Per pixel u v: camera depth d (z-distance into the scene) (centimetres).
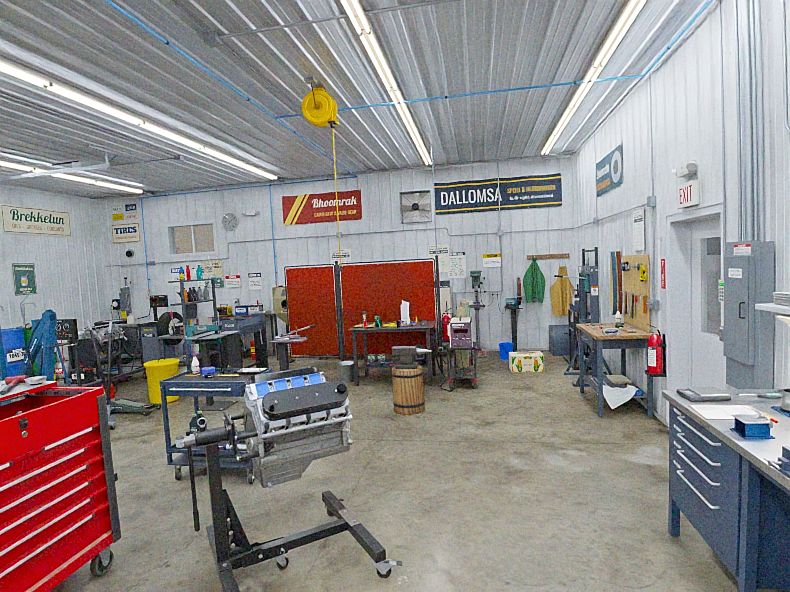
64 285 936.3
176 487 380.7
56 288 917.8
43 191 893.1
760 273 280.9
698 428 237.3
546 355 830.8
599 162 665.7
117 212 1027.0
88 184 868.6
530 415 515.1
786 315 233.9
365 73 443.8
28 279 856.2
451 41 387.5
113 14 316.5
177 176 847.8
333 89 474.7
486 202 874.3
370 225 919.9
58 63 380.6
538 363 711.3
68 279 946.6
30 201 867.3
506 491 347.3
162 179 866.5
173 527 318.9
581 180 792.5
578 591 236.8
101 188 904.9
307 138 648.2
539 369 711.8
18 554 215.6
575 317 705.3
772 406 233.0
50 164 705.5
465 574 255.8
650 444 416.7
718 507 216.9
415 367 544.4
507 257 877.3
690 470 247.8
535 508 320.7
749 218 295.4
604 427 465.6
